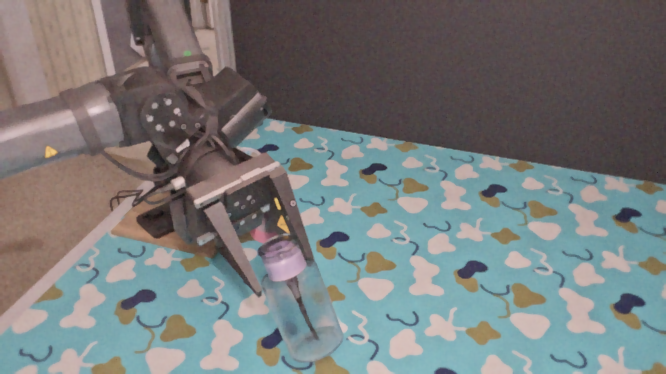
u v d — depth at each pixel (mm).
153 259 1141
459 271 1105
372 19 1333
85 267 1126
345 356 956
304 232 685
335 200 1279
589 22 1192
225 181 665
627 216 1224
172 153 685
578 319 1011
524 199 1273
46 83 3026
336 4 1342
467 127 1388
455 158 1399
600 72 1233
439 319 1014
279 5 1388
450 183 1322
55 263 2400
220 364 947
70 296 1067
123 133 651
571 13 1195
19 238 2524
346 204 1267
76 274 1111
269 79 1495
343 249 1156
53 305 1051
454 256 1136
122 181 2841
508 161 1387
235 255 645
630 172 1317
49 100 636
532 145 1359
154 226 1186
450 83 1349
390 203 1268
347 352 963
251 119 725
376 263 1124
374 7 1318
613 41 1195
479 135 1389
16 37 2815
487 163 1381
